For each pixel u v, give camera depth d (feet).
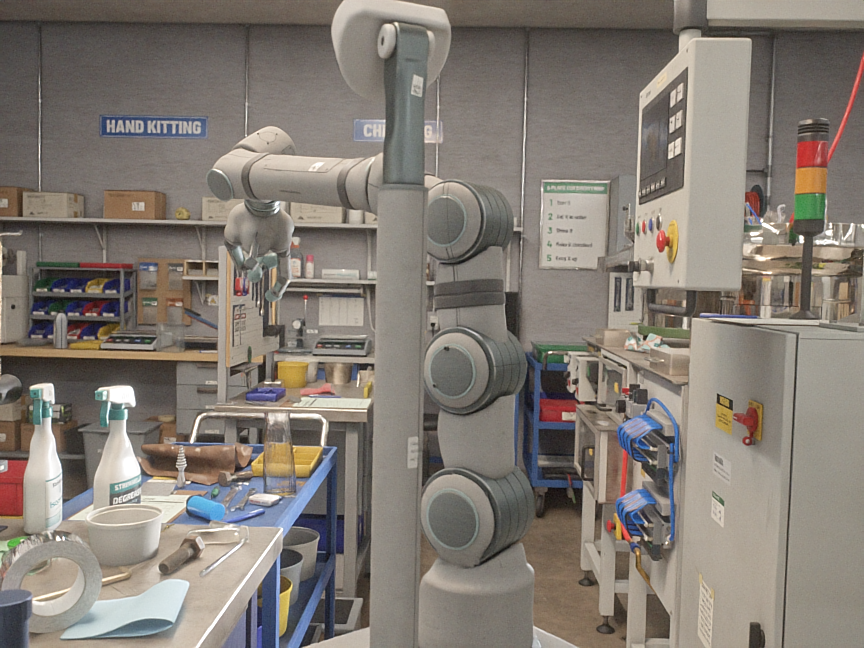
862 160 17.445
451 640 3.212
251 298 10.631
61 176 18.049
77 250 18.124
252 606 4.842
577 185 17.660
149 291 18.037
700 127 4.422
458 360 3.216
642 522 7.173
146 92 17.887
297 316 18.035
